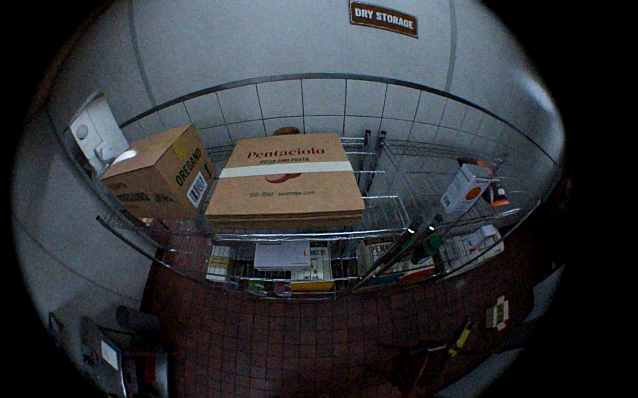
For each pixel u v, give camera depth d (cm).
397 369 61.6
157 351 87.1
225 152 73.8
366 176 82.6
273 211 33.7
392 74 42.8
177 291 163.5
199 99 52.9
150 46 29.8
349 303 148.9
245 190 38.4
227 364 105.8
